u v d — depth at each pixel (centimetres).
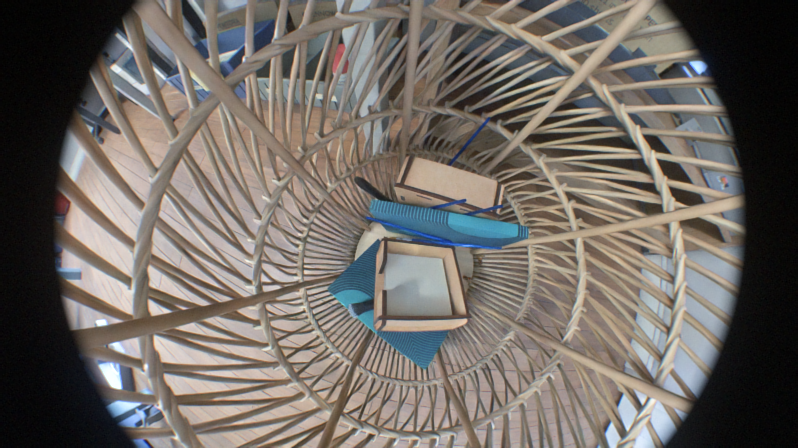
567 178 29.7
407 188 20.8
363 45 13.8
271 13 32.0
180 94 44.8
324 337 21.8
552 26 9.7
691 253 19.2
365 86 14.3
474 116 18.0
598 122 46.6
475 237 24.0
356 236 33.7
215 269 32.2
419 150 27.4
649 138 34.7
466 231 21.9
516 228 19.2
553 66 39.5
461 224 20.1
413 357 23.3
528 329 19.0
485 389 29.3
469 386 29.5
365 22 8.3
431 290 25.8
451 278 27.3
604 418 24.7
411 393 29.1
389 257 27.9
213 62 5.2
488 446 9.4
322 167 37.7
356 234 33.8
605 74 9.6
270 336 13.0
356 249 34.6
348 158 38.3
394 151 27.3
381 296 21.3
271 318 15.2
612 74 9.1
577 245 15.8
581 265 15.2
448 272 28.6
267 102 41.7
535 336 17.1
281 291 16.2
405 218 22.1
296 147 38.6
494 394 15.5
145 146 39.2
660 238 27.5
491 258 35.0
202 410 23.2
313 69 36.9
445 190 20.9
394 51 11.8
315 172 21.3
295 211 35.6
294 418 9.6
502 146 21.0
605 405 6.2
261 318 13.2
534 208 23.5
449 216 20.5
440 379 21.1
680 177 23.5
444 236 27.7
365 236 33.9
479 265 33.8
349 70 12.0
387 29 9.7
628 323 31.7
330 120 40.3
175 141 5.5
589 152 42.6
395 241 27.0
